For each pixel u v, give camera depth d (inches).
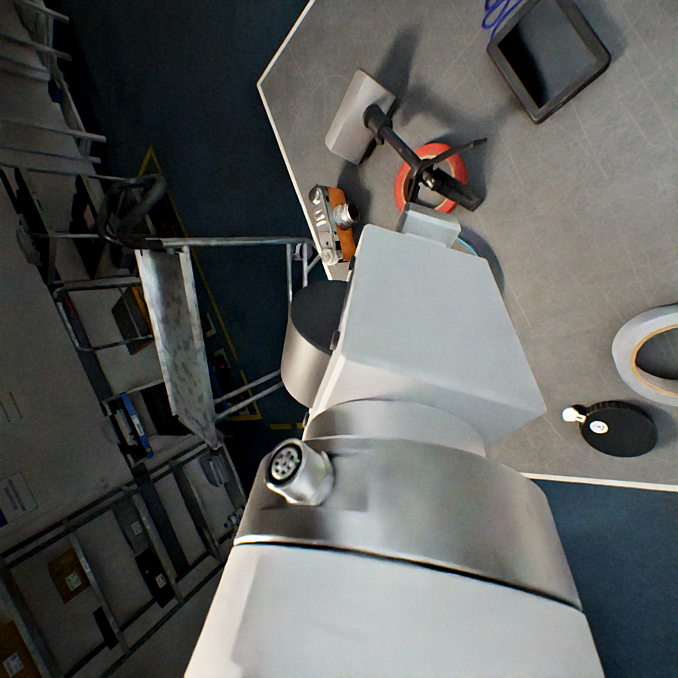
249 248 80.81
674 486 14.91
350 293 3.48
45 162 110.82
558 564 1.98
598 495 45.89
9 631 75.63
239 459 127.11
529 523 2.01
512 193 15.35
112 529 102.22
